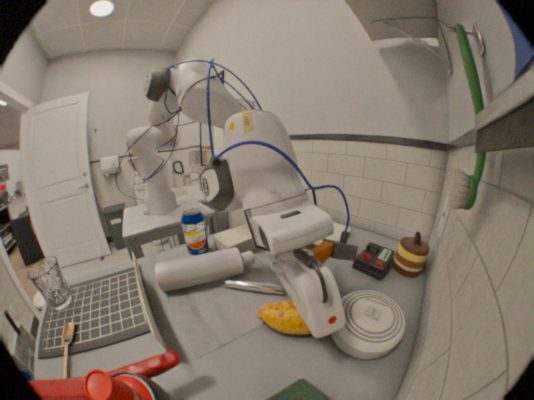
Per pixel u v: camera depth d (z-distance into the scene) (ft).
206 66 0.979
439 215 1.146
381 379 0.410
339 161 2.038
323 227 0.492
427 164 1.293
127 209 2.325
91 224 4.570
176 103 1.331
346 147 1.926
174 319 0.761
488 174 0.324
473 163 0.482
